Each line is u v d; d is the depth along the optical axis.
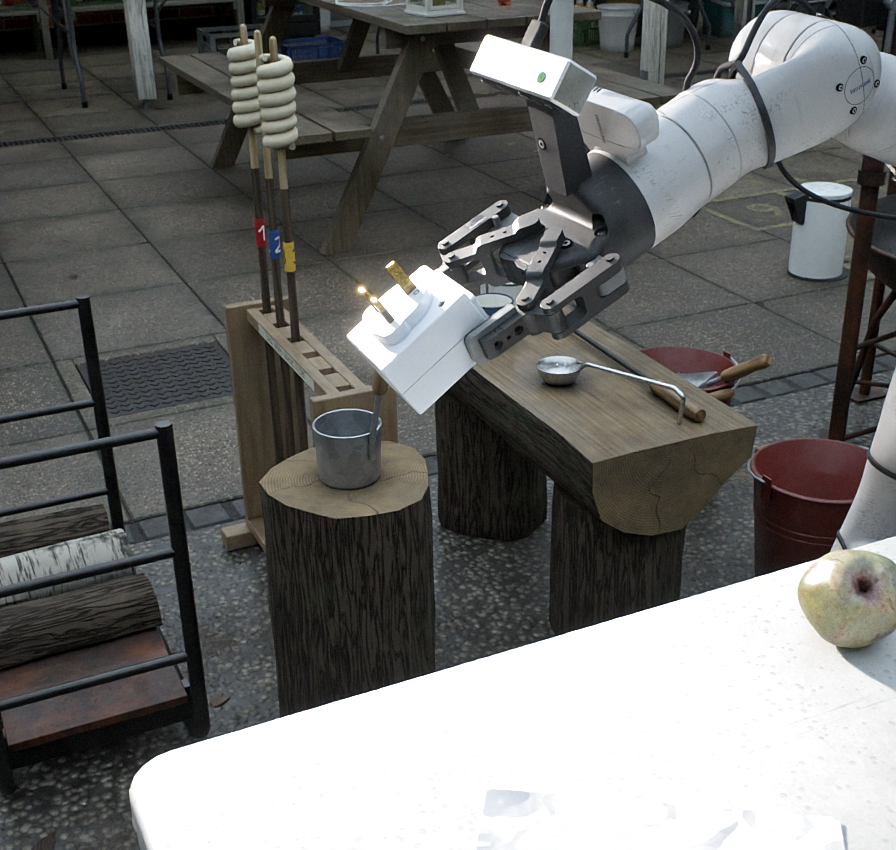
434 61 5.614
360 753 0.819
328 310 3.784
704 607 0.969
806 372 3.324
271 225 2.170
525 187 5.074
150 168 5.442
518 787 0.788
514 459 2.461
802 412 3.085
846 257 4.190
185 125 6.243
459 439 2.472
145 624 2.078
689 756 0.813
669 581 2.133
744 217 4.639
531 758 0.813
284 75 1.978
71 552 2.137
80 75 6.605
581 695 0.872
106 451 2.322
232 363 2.366
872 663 0.901
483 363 0.770
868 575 0.889
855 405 3.119
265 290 2.299
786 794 0.780
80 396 3.224
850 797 0.777
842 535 1.261
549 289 0.779
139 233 4.546
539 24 0.751
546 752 0.818
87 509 2.297
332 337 3.582
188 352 3.497
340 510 1.742
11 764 1.892
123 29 8.751
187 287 3.992
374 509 1.743
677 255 4.238
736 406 3.122
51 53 8.116
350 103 6.699
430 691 0.878
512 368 2.230
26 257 4.301
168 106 6.685
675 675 0.891
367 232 4.522
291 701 1.938
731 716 0.849
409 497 1.774
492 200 4.896
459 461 2.494
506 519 2.516
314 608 1.809
